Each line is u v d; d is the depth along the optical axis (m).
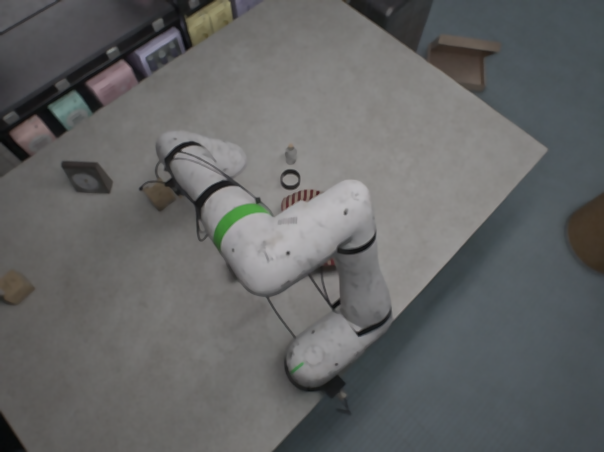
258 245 0.729
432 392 1.947
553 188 2.378
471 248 2.227
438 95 1.642
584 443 1.872
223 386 1.216
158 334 1.269
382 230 1.416
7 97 1.613
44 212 1.414
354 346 1.035
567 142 2.503
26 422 1.165
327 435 1.868
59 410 1.180
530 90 2.650
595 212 2.041
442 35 2.424
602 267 2.123
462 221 1.435
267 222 0.765
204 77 1.650
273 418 1.187
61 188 1.450
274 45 1.722
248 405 1.198
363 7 2.070
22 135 1.716
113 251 1.367
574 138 2.516
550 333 2.062
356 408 1.914
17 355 1.234
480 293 2.133
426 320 2.075
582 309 2.112
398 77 1.672
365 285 0.933
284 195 1.458
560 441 1.874
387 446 1.855
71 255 1.358
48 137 1.815
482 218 1.441
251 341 1.267
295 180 1.482
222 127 1.561
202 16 1.995
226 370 1.234
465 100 1.635
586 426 1.900
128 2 1.822
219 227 0.788
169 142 0.981
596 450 1.862
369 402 1.925
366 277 0.914
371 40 1.745
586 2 2.982
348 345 1.029
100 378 1.216
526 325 2.075
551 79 2.690
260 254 0.722
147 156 1.507
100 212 1.419
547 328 2.071
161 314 1.292
